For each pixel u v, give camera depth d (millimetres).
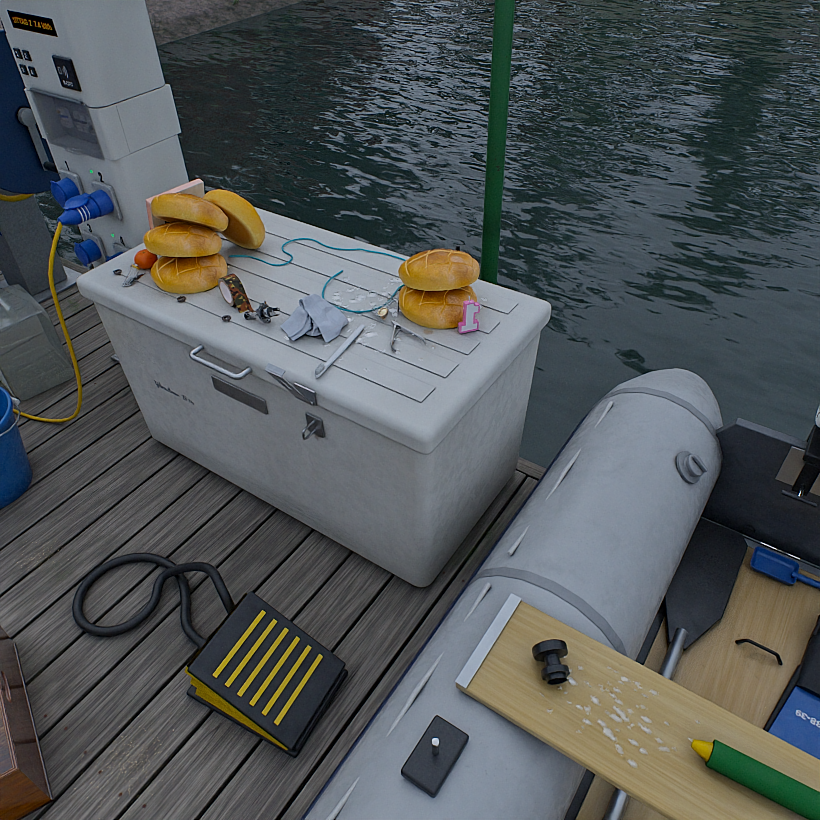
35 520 1785
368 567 1657
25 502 1831
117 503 1831
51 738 1369
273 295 1528
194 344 1458
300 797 1280
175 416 1773
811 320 3155
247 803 1274
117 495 1843
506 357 1371
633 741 997
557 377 2883
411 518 1400
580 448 1524
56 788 1299
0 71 1930
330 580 1632
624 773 965
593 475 1418
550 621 1143
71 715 1402
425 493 1332
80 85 1579
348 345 1378
